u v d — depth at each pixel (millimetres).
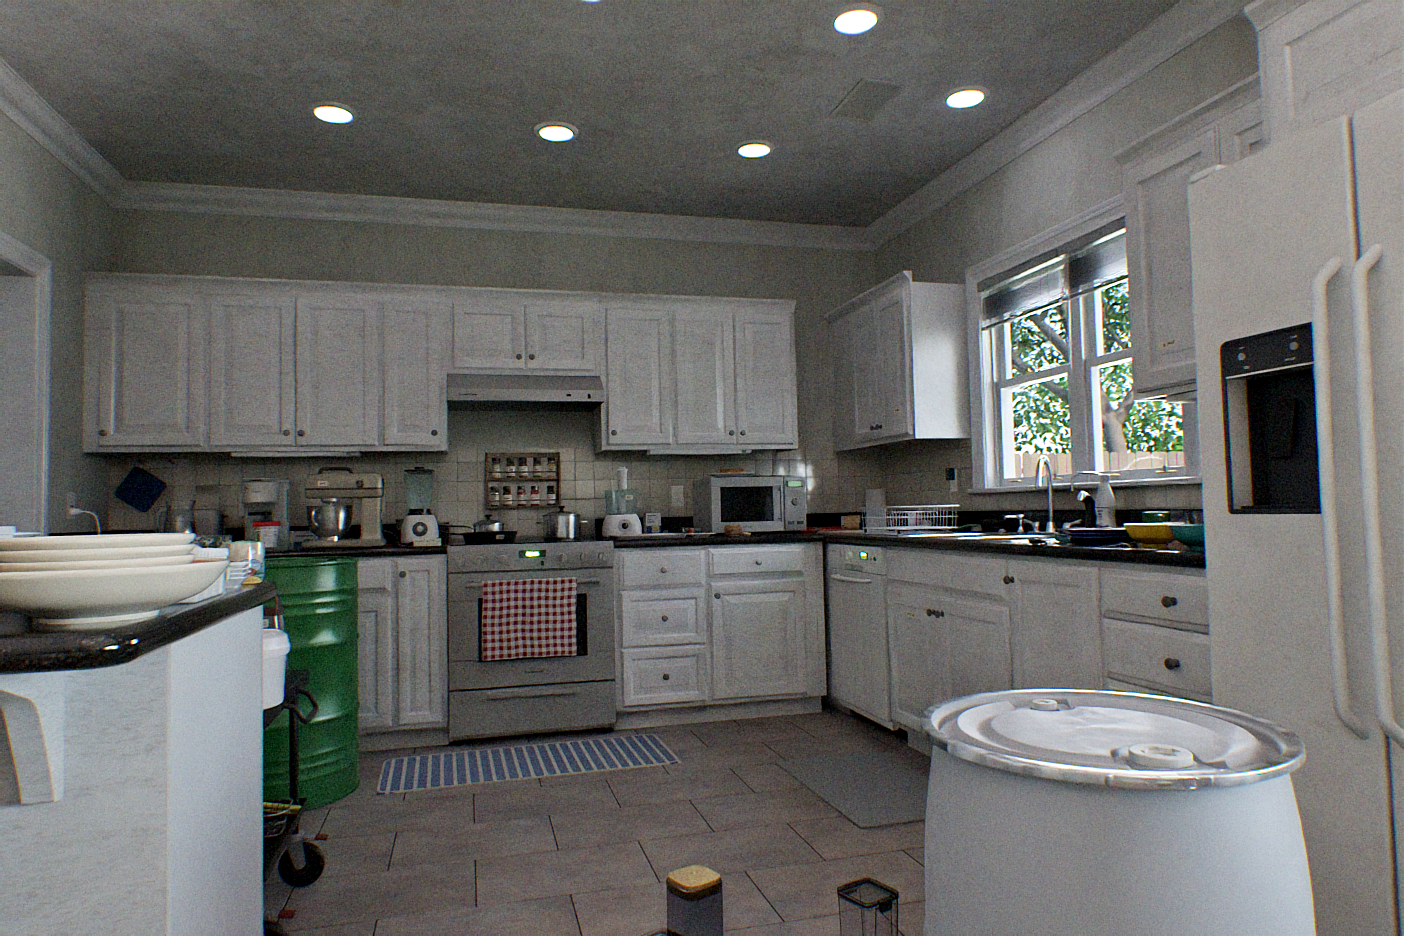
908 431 4277
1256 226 1790
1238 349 1833
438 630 3992
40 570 1143
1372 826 1569
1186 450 3022
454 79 3351
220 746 1639
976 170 4204
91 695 1344
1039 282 3786
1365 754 1581
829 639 4517
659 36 3081
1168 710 1270
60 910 1318
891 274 5125
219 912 1619
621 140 3939
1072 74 3421
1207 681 2175
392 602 3967
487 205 4698
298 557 3719
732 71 3340
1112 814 975
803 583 4451
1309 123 1908
